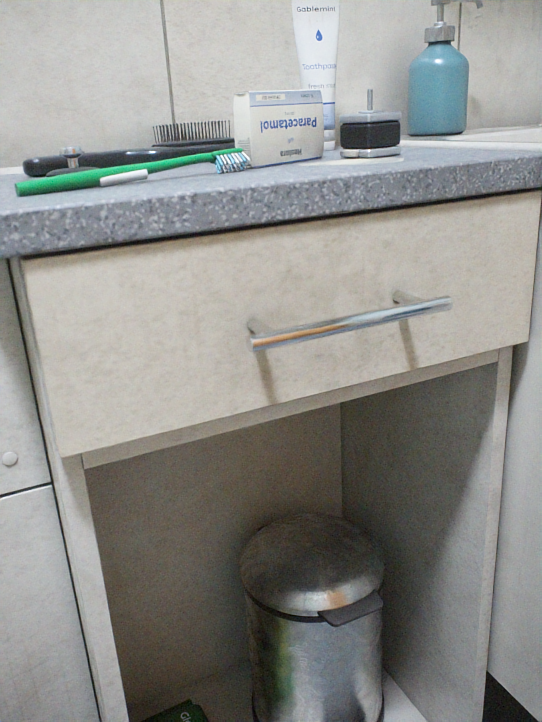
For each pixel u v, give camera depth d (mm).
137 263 429
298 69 777
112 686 549
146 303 440
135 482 837
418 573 840
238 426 525
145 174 494
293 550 802
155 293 441
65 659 627
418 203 529
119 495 833
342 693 802
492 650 771
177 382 468
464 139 764
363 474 920
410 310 483
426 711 893
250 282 468
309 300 494
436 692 859
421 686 892
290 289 484
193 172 560
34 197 441
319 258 487
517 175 539
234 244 454
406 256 520
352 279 505
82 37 669
